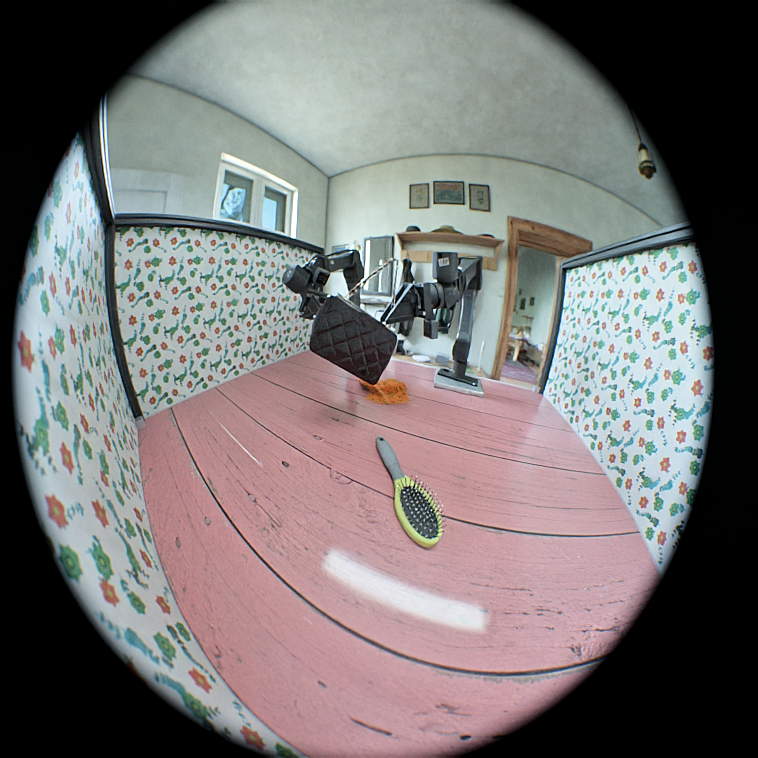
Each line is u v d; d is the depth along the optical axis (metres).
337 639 0.090
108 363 0.161
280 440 0.381
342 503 0.260
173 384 0.416
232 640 0.059
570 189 0.794
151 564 0.067
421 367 0.884
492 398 0.596
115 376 0.193
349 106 0.920
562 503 0.181
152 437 0.275
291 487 0.276
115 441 0.121
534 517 0.184
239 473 0.278
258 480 0.275
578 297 0.375
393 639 0.091
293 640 0.082
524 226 1.284
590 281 0.298
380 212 2.040
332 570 0.164
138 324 0.282
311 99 0.797
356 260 0.710
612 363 0.217
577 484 0.198
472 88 0.496
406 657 0.071
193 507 0.185
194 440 0.319
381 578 0.157
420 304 0.379
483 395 0.598
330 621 0.108
